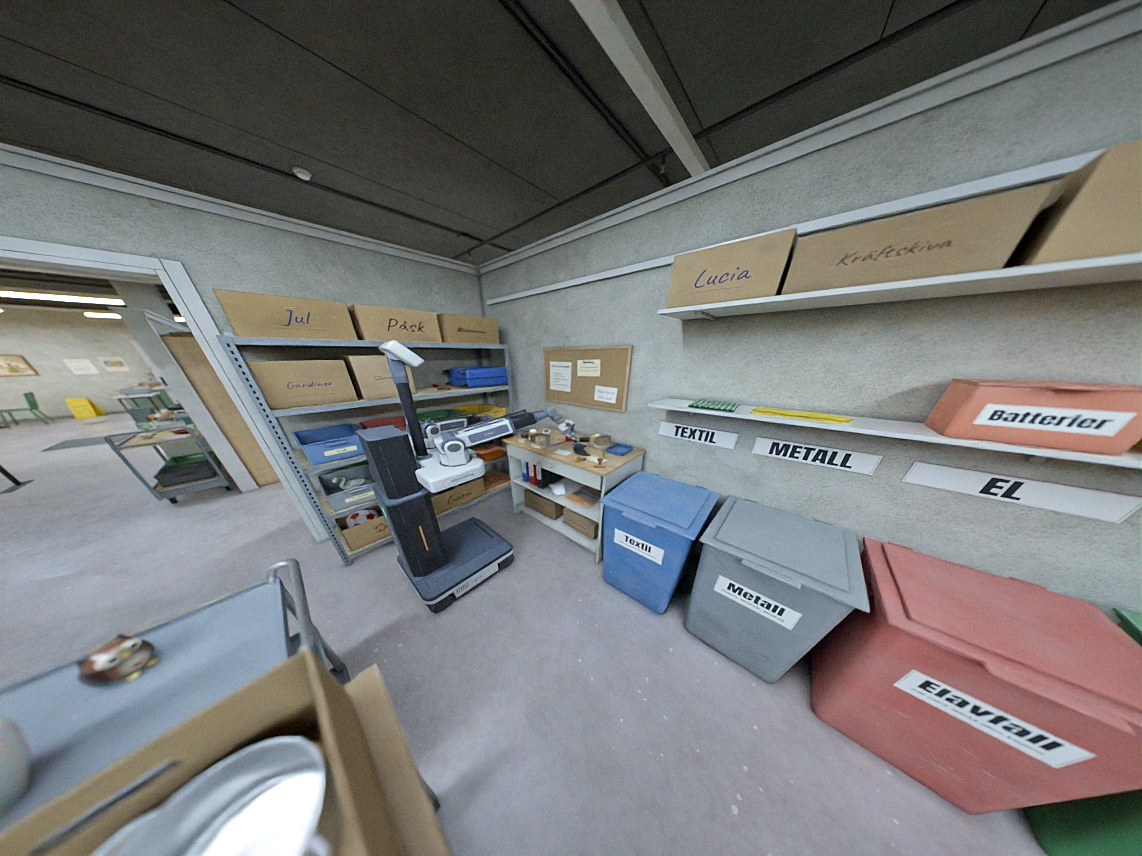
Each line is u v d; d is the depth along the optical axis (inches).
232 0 40.71
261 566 68.16
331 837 13.39
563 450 67.42
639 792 32.56
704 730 37.89
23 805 16.28
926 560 35.85
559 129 64.41
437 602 54.03
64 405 237.76
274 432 50.79
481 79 52.62
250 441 104.30
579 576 64.38
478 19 43.22
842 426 35.17
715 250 36.45
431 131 64.72
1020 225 22.51
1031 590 31.24
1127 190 19.59
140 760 12.54
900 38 41.60
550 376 80.74
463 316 71.40
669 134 41.78
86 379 241.47
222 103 57.20
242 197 90.88
